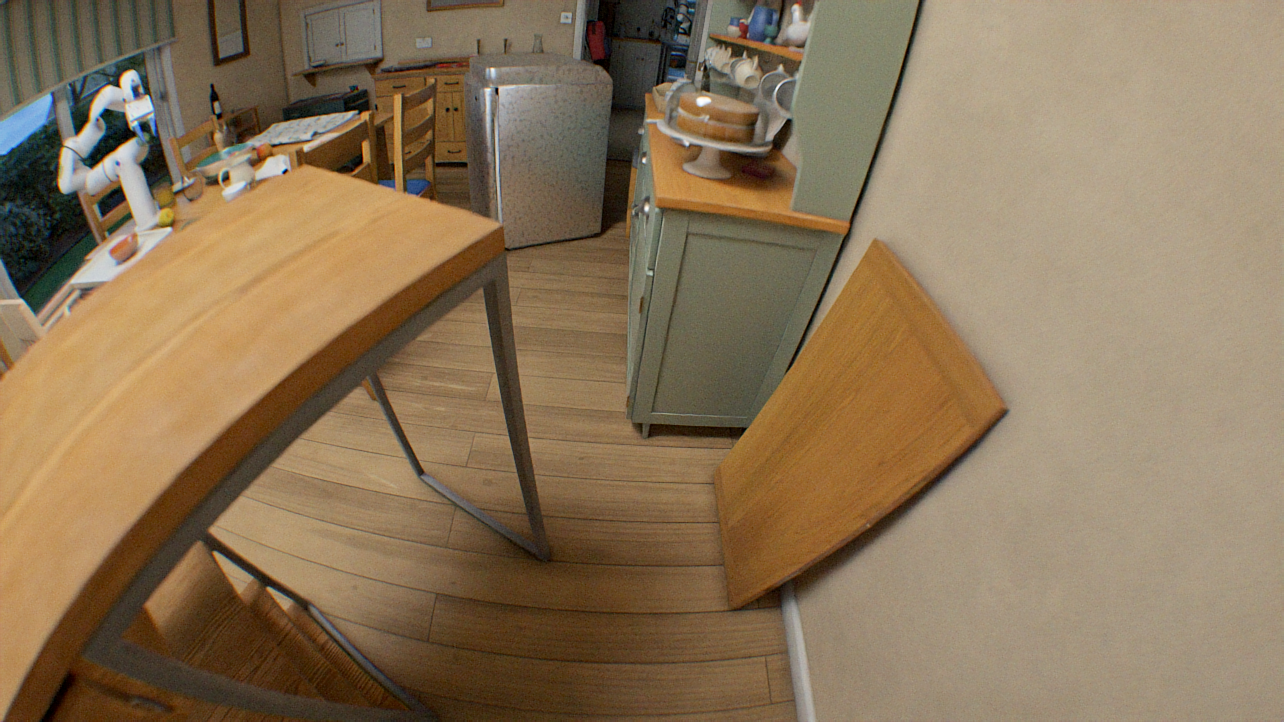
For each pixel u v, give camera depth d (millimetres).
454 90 2596
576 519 1179
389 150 2840
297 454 1133
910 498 642
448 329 1704
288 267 335
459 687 761
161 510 146
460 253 387
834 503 747
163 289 280
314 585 845
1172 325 215
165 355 222
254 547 854
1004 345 475
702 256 969
